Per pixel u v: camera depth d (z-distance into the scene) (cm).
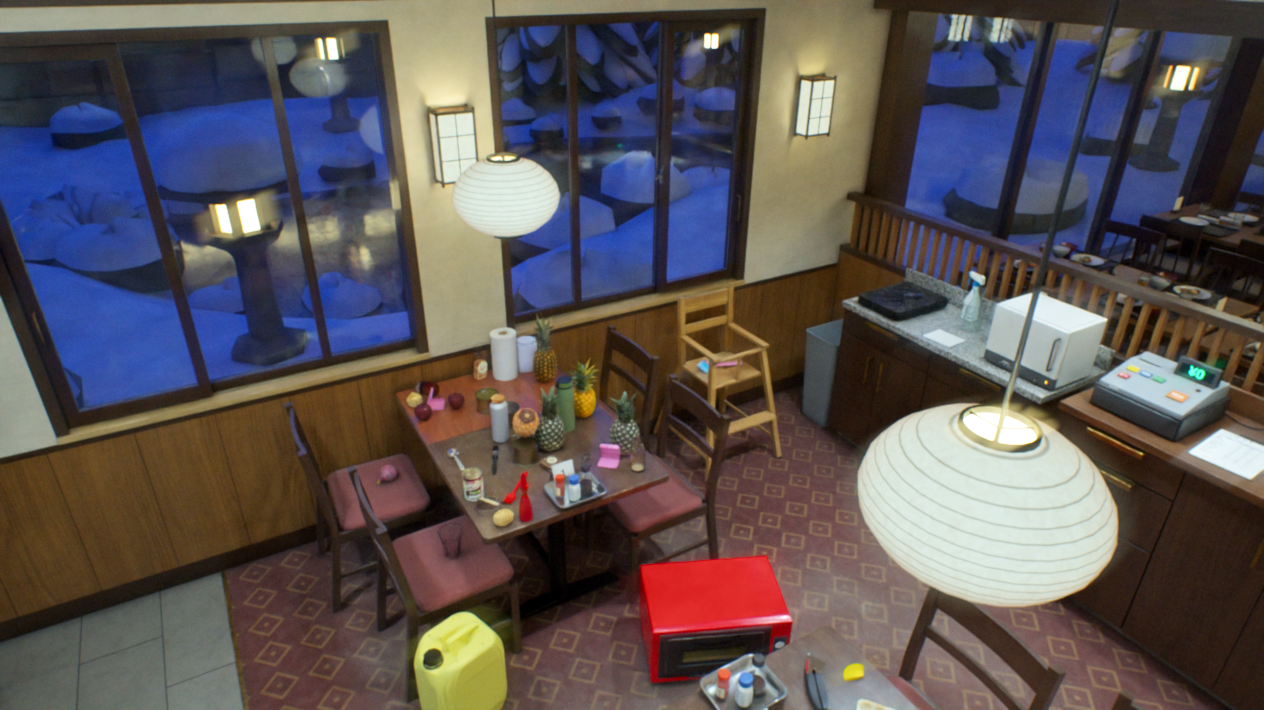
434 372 377.5
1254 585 275.1
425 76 319.8
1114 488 311.9
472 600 296.7
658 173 407.2
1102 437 307.9
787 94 418.5
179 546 347.5
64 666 314.1
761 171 430.9
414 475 356.6
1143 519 304.5
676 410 472.6
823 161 451.5
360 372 356.7
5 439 295.5
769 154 428.9
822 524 395.7
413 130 326.2
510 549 377.4
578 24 343.9
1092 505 116.7
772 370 502.4
